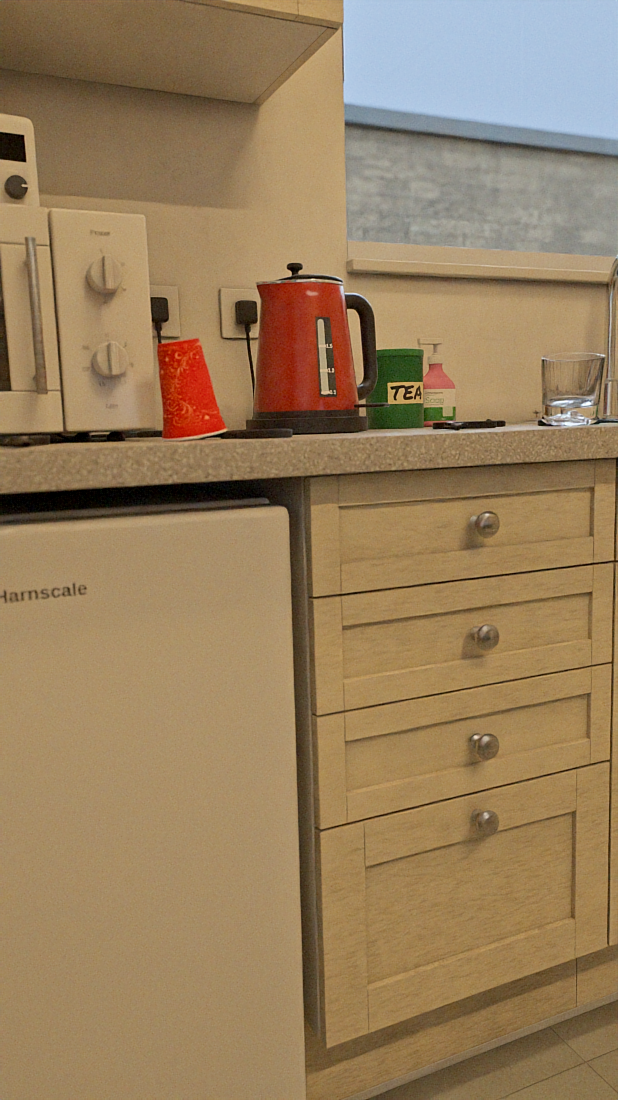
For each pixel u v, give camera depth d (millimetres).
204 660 930
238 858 977
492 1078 1211
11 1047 894
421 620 1059
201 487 1193
